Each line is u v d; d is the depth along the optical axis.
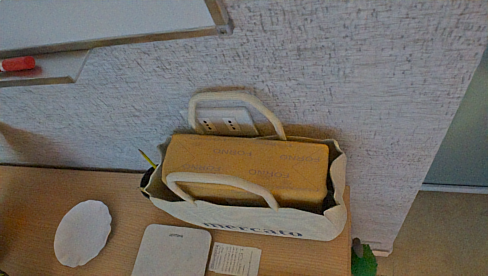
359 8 0.314
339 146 0.571
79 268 0.767
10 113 0.678
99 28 0.384
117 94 0.536
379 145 0.545
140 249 0.729
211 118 0.537
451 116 0.441
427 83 0.392
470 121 0.936
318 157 0.483
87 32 0.393
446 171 1.240
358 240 0.715
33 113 0.659
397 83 0.401
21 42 0.432
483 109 0.879
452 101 0.413
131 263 0.737
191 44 0.400
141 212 0.797
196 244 0.699
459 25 0.312
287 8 0.328
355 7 0.314
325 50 0.372
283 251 0.661
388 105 0.443
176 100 0.523
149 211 0.792
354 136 0.532
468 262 1.225
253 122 0.537
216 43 0.391
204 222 0.638
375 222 0.948
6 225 0.895
